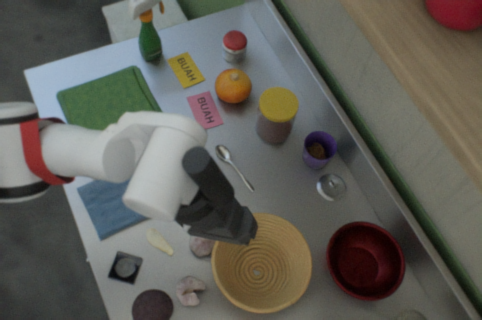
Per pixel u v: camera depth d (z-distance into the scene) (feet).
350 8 1.848
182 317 3.053
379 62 3.035
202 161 1.751
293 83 3.983
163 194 1.769
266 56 4.090
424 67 1.696
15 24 7.394
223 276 3.018
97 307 5.590
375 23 1.773
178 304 3.088
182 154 1.839
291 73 3.963
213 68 3.983
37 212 6.052
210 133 3.694
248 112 3.813
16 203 6.082
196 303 3.023
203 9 6.018
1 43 7.206
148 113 1.953
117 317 3.019
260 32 4.208
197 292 3.133
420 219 3.254
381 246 3.320
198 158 1.762
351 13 1.853
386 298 3.223
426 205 3.131
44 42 7.284
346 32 3.254
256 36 4.183
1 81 6.898
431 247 3.068
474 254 2.862
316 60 3.787
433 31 1.779
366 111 3.384
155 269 3.178
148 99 3.728
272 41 4.080
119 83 3.773
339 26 3.307
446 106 1.625
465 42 1.768
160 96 3.811
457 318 3.020
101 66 3.895
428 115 1.654
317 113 3.788
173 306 3.080
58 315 5.513
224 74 3.714
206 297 3.124
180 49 4.045
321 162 3.485
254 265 3.218
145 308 2.973
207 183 1.811
